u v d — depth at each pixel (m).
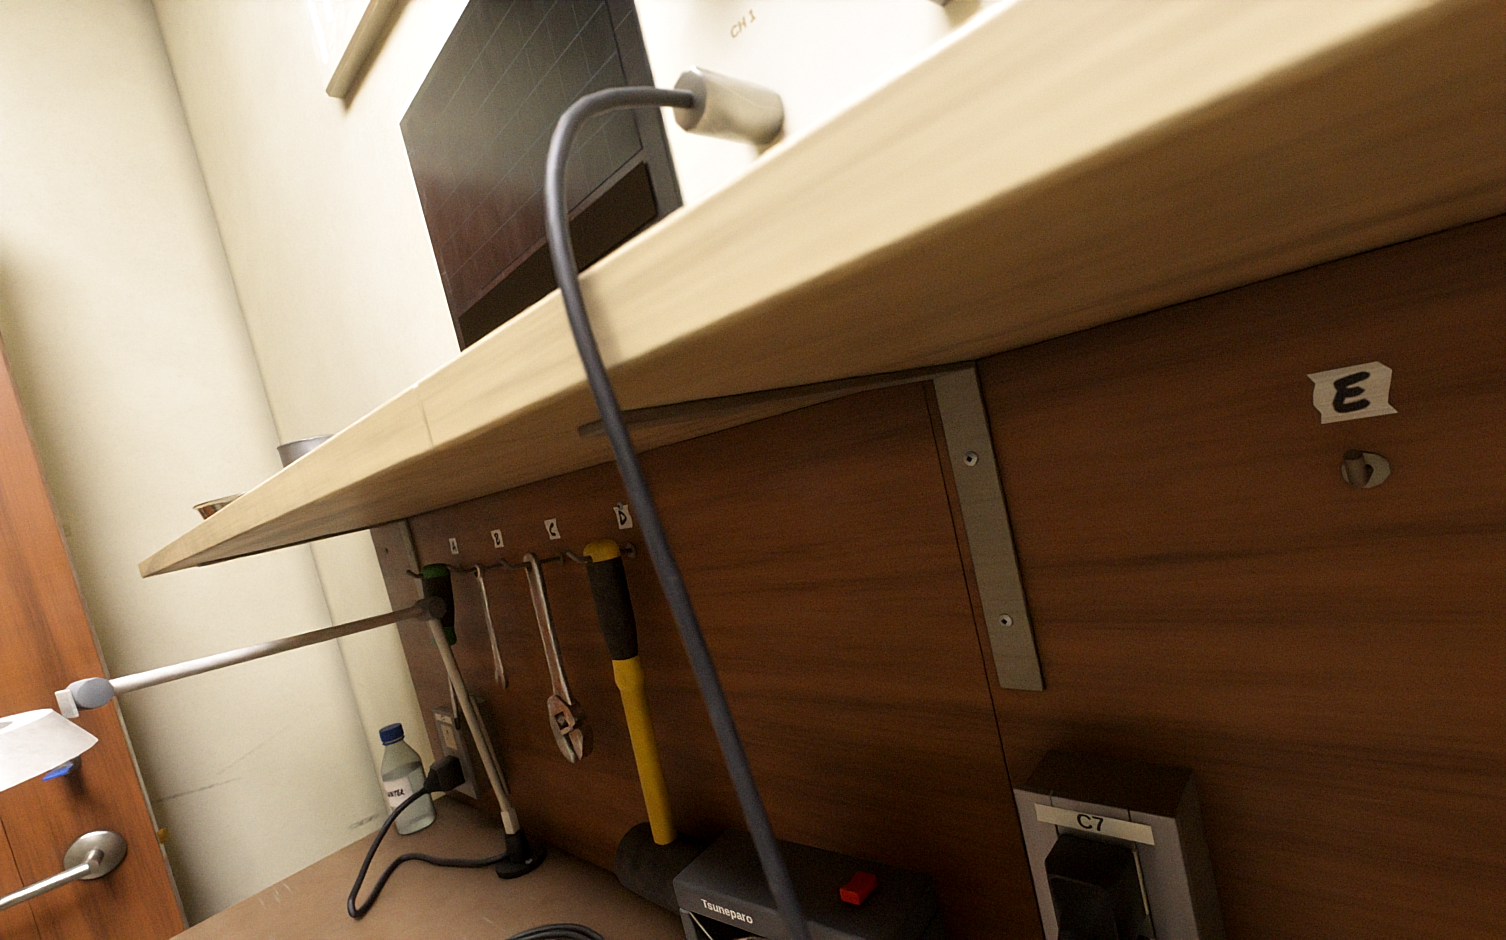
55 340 1.161
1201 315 0.281
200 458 1.281
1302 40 0.054
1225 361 0.278
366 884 0.848
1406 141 0.085
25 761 0.394
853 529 0.424
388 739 0.960
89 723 0.984
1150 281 0.175
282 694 1.327
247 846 1.262
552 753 0.778
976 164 0.072
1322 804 0.289
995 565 0.361
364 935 0.739
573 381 0.131
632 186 0.203
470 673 0.892
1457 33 0.052
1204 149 0.067
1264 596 0.287
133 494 1.208
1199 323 0.282
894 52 0.140
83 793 0.974
